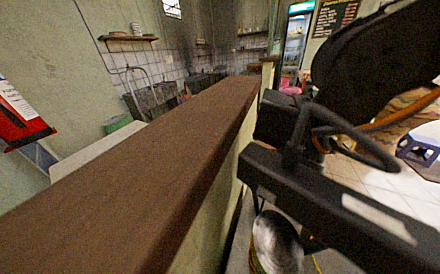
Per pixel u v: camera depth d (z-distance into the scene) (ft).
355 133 0.177
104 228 0.190
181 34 9.076
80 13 4.151
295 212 0.239
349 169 4.325
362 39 0.243
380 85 0.256
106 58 5.127
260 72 7.081
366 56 0.249
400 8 0.213
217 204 0.515
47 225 0.199
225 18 11.964
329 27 8.538
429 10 0.199
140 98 5.521
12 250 0.171
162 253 0.185
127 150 0.372
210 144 0.357
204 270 0.482
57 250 0.168
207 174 0.308
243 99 0.655
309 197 0.209
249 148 0.340
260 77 1.149
